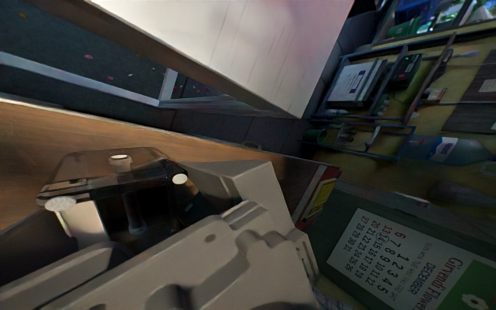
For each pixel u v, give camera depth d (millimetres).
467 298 419
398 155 1193
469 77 1237
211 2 107
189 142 178
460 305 424
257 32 137
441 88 1272
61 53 536
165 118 824
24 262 55
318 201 518
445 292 444
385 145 1511
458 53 1298
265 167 64
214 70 127
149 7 89
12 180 107
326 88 1771
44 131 107
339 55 1677
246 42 134
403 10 1728
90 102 625
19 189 110
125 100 692
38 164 111
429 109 1354
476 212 1108
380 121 1570
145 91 725
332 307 492
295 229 80
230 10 117
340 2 192
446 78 1319
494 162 1094
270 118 1357
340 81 1671
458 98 1256
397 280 509
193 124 934
